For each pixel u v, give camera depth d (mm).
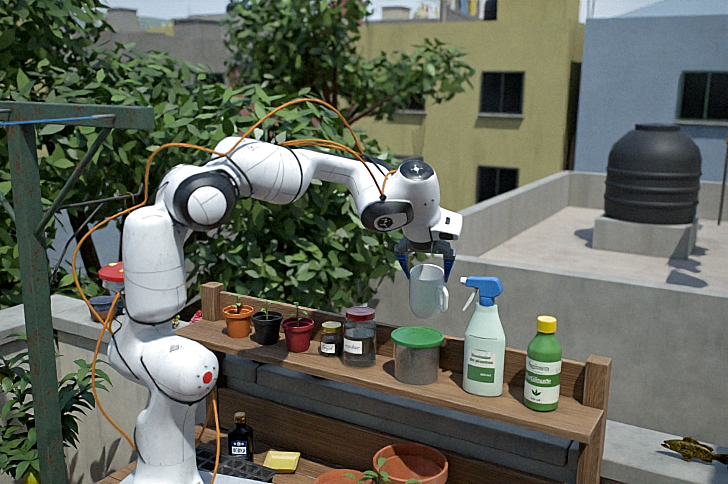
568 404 1508
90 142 3629
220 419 2053
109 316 1336
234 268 4225
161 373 1299
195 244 4068
